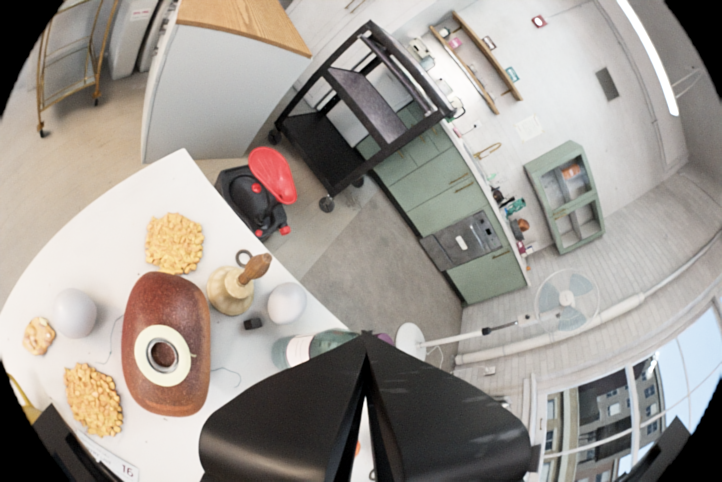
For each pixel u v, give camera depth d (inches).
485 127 83.17
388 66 38.21
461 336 58.31
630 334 35.84
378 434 2.07
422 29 65.02
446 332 88.56
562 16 40.18
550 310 43.89
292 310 13.68
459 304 107.44
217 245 13.88
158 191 11.61
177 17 13.35
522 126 76.46
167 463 5.28
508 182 90.92
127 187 9.83
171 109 26.42
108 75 24.06
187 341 6.95
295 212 58.26
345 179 57.00
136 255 9.47
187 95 26.21
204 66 23.34
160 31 17.84
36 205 10.27
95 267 7.09
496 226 80.78
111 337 6.66
